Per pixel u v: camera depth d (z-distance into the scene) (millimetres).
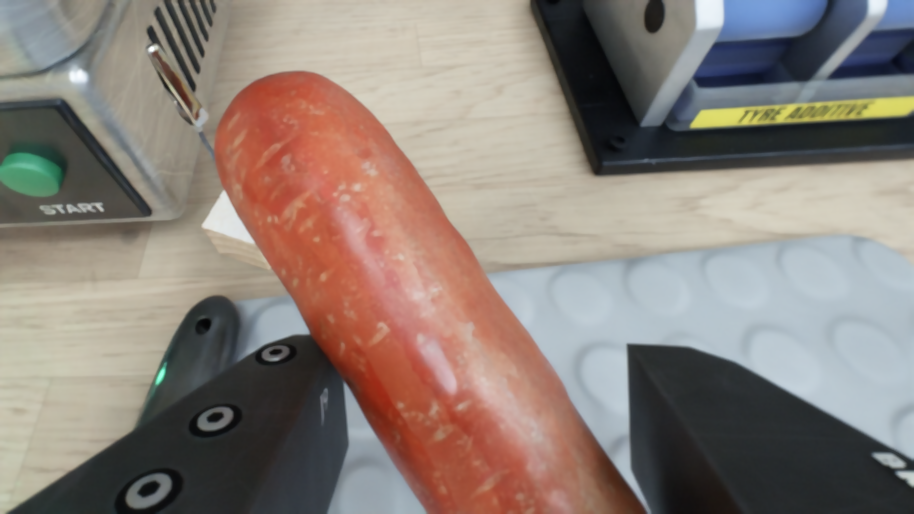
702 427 66
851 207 200
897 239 190
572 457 72
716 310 177
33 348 199
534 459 71
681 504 69
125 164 179
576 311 182
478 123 247
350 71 280
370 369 82
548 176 224
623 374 168
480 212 216
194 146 229
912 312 170
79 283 215
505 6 301
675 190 213
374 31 299
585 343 175
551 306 184
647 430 81
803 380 161
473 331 79
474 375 75
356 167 92
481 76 267
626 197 213
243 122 102
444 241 89
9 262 225
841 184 206
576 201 215
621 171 217
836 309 173
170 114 204
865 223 195
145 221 231
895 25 195
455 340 78
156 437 74
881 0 174
